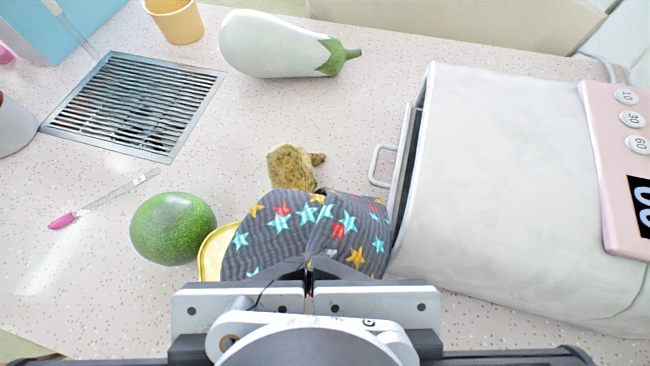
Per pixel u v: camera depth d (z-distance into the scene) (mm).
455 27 485
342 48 346
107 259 273
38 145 341
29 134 339
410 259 205
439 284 233
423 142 211
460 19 473
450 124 217
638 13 366
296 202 198
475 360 85
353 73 380
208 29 435
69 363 83
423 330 91
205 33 431
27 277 267
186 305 88
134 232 209
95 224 290
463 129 214
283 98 363
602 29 425
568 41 387
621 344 227
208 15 452
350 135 332
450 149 206
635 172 190
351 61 391
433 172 200
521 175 195
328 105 355
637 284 172
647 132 204
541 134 210
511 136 210
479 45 397
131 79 390
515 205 187
